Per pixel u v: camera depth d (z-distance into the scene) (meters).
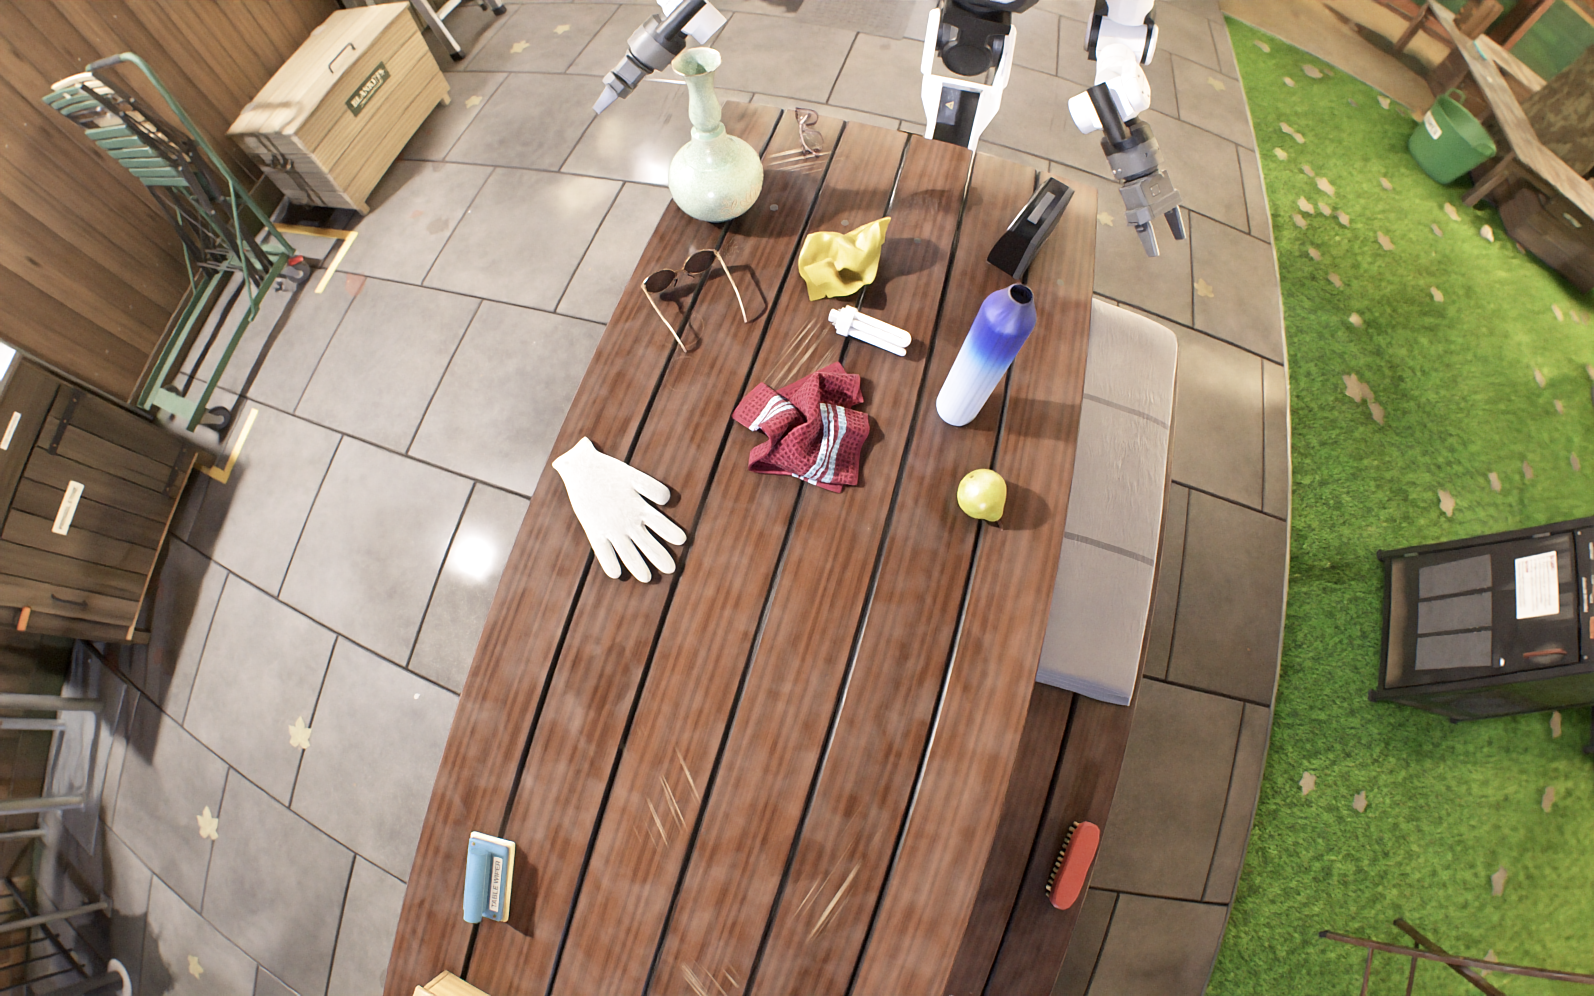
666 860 0.709
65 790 1.322
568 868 0.704
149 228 1.517
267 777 1.403
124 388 1.604
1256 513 1.601
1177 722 1.436
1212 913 1.268
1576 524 0.846
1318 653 1.477
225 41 1.492
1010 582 0.809
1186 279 1.849
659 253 0.976
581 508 0.828
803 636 0.793
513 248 1.914
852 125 1.062
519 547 0.833
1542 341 1.822
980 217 0.992
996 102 1.019
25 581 1.017
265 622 1.545
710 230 0.988
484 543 1.614
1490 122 2.112
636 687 0.776
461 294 1.872
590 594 0.813
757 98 2.108
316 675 1.500
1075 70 2.186
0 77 0.767
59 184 1.109
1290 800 1.348
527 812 0.726
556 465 0.852
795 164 1.032
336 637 1.536
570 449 0.875
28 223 1.048
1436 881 1.212
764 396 0.878
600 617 0.804
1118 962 1.249
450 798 0.729
